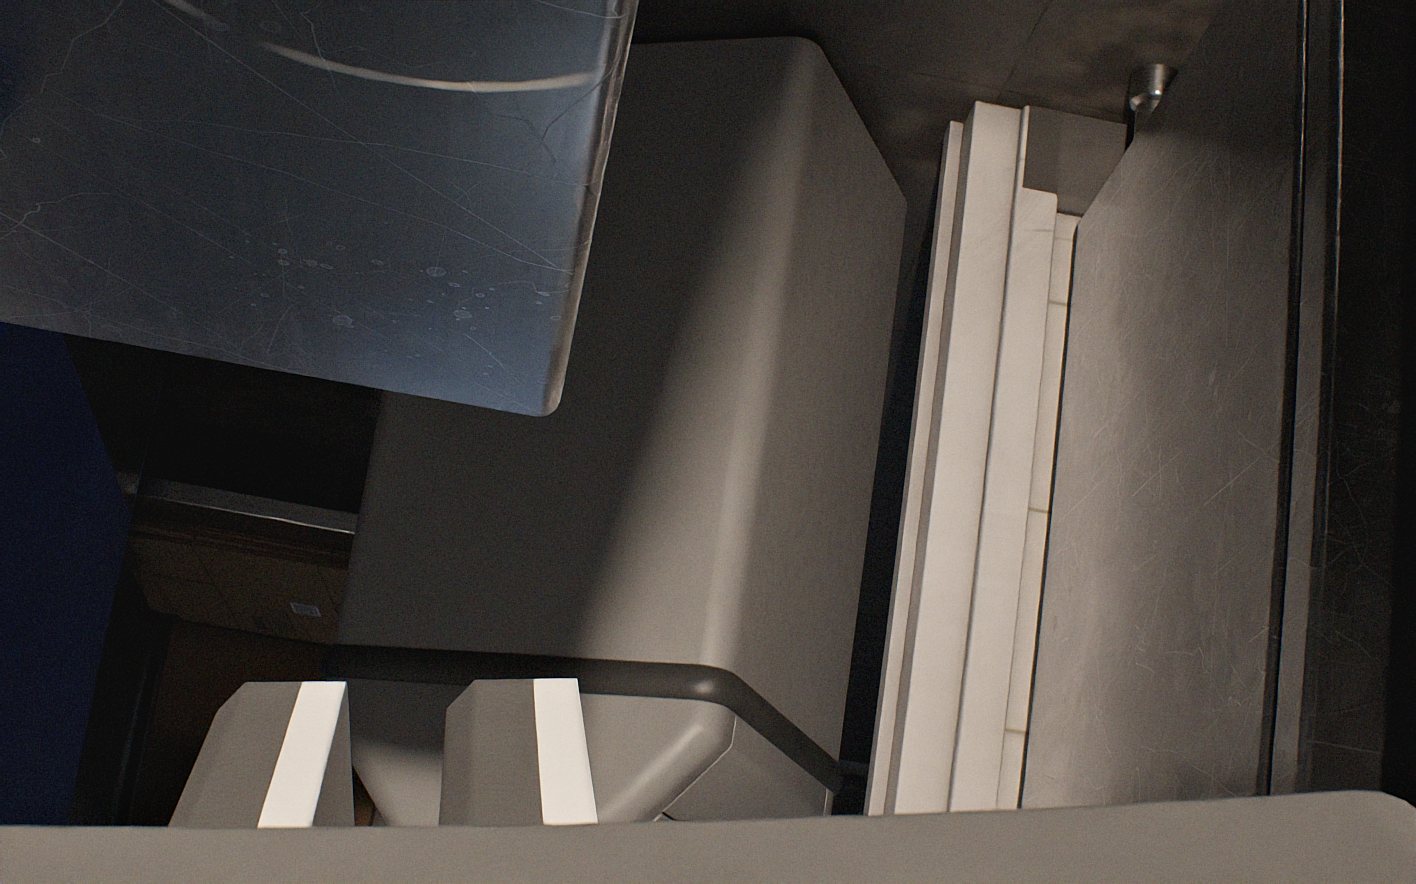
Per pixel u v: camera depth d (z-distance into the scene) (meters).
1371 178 1.345
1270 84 1.500
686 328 1.956
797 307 1.989
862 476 2.174
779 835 0.093
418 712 1.905
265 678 3.685
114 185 0.359
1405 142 1.357
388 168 0.340
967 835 0.093
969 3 1.965
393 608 1.950
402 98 0.318
